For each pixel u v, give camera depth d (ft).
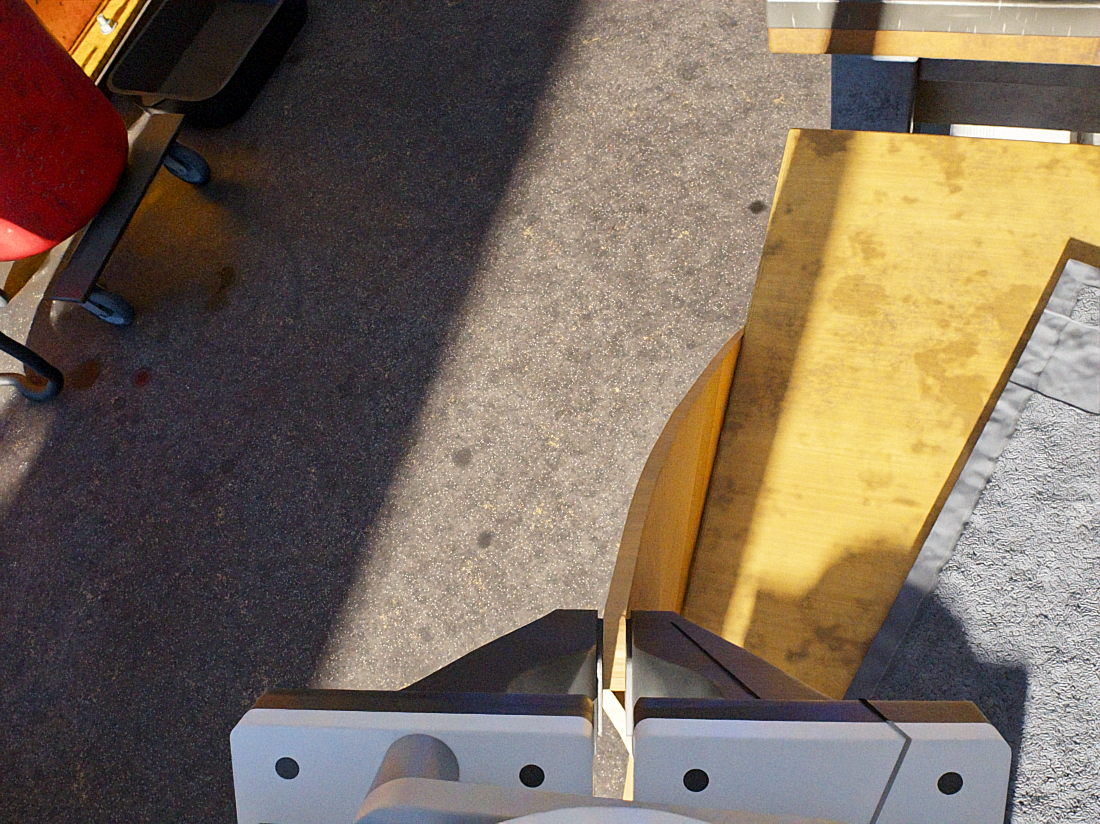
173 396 5.445
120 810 4.365
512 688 0.480
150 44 6.676
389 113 6.111
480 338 5.122
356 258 5.601
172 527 5.029
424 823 0.301
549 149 5.637
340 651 4.476
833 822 0.308
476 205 5.570
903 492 1.340
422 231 5.577
